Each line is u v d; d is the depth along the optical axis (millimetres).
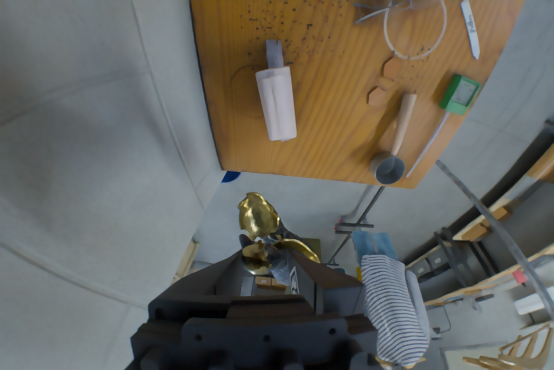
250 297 54
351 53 209
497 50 152
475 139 1035
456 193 1484
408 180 373
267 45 193
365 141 313
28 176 60
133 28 110
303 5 171
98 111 103
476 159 1160
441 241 1910
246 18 185
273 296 55
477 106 858
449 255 1747
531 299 907
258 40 207
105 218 123
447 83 211
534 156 990
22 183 57
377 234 1497
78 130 90
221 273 75
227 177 972
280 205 1841
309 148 337
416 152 316
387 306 991
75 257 93
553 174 824
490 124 919
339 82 242
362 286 62
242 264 119
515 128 878
